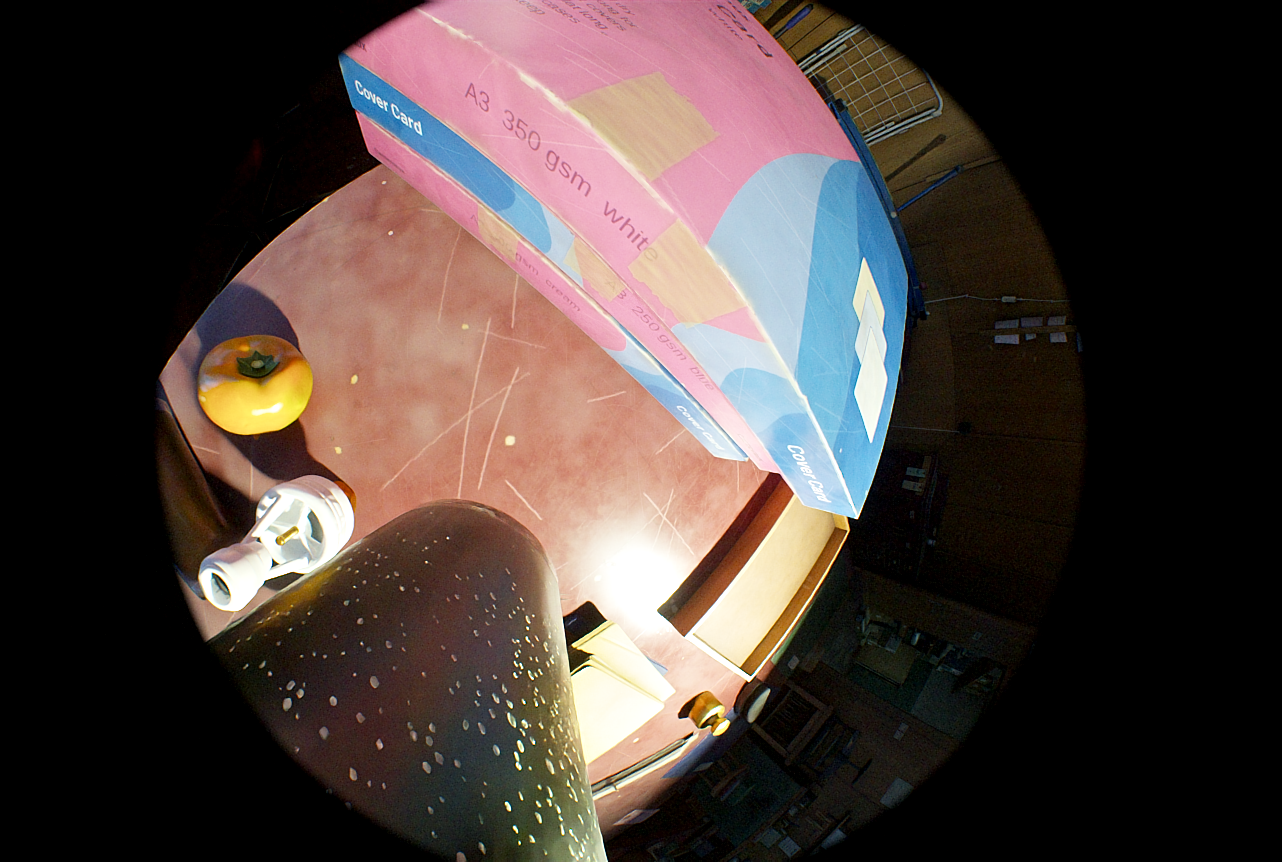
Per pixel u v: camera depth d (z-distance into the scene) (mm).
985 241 564
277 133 181
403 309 173
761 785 1379
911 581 2312
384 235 157
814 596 501
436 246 177
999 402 861
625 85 62
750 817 1159
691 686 347
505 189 117
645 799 354
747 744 1785
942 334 981
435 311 184
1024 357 646
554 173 83
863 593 2452
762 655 386
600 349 246
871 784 1041
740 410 152
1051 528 720
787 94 111
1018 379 716
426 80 56
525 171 87
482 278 197
